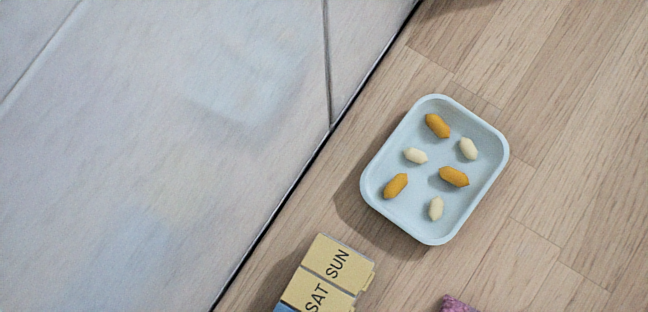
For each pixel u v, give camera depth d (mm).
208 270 559
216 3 335
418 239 620
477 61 671
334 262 606
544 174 646
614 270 627
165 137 364
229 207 519
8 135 253
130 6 275
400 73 669
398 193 633
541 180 645
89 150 306
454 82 667
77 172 307
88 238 350
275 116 499
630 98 661
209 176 449
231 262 606
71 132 287
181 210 438
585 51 672
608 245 632
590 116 658
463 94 664
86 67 272
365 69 651
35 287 330
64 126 280
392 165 644
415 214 635
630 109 659
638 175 645
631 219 637
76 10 251
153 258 441
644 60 669
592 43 673
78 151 299
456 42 675
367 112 661
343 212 641
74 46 258
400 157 646
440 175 636
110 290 409
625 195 641
